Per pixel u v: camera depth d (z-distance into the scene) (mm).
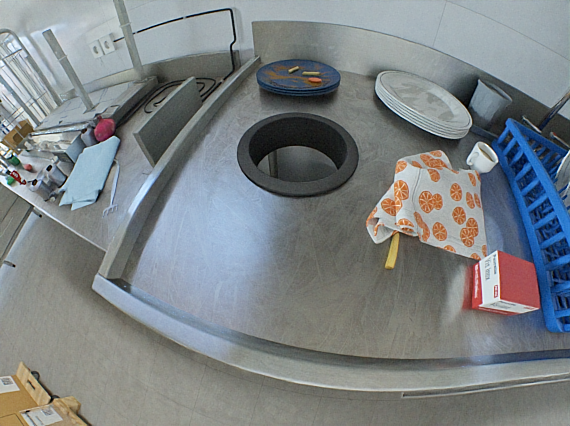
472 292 222
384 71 466
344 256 268
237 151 360
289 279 256
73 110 642
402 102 378
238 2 435
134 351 899
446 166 322
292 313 234
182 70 645
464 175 295
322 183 318
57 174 408
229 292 248
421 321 215
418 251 265
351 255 268
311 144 457
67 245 1250
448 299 224
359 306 234
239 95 476
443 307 220
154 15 466
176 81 674
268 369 177
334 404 778
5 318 830
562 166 226
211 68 630
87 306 1009
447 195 284
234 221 298
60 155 455
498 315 196
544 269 198
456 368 153
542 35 210
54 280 1079
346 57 515
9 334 769
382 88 409
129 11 438
